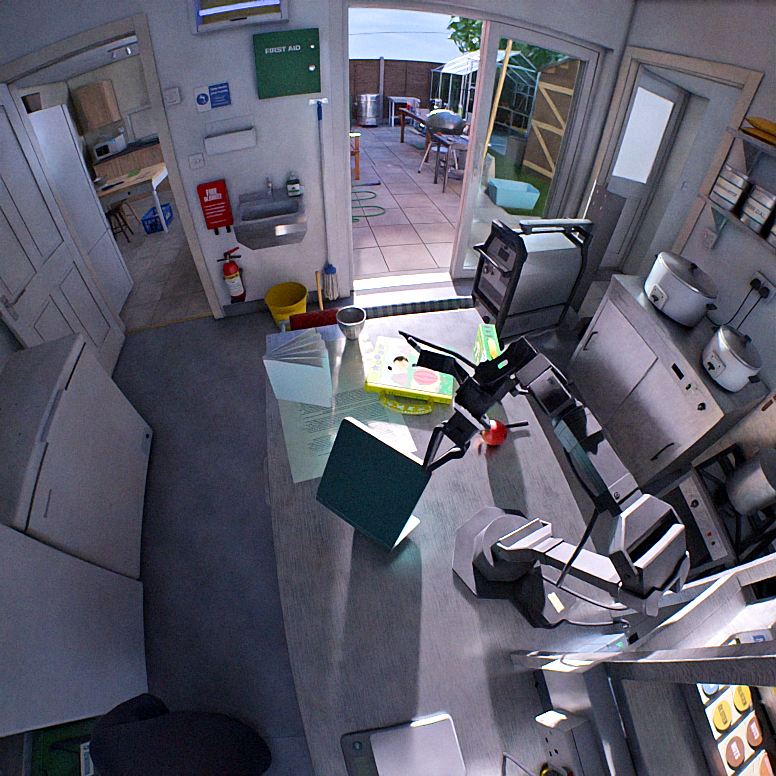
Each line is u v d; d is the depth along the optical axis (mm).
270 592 1372
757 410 1162
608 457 349
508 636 564
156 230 3546
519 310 1998
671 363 1252
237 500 1640
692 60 906
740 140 889
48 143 1319
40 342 1344
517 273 1736
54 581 741
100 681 740
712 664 143
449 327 1100
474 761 402
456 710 474
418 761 399
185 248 3218
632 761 198
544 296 1983
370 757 406
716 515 1077
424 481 502
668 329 1270
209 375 2137
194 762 529
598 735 223
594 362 1812
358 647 557
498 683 504
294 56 1172
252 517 1591
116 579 1092
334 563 663
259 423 1928
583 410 384
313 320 1122
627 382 1566
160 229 3552
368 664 536
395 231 3331
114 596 1036
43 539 777
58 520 875
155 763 463
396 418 886
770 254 949
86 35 792
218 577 1391
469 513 734
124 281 2600
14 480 743
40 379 1013
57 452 955
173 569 1385
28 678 478
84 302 1793
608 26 1150
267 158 1684
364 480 551
